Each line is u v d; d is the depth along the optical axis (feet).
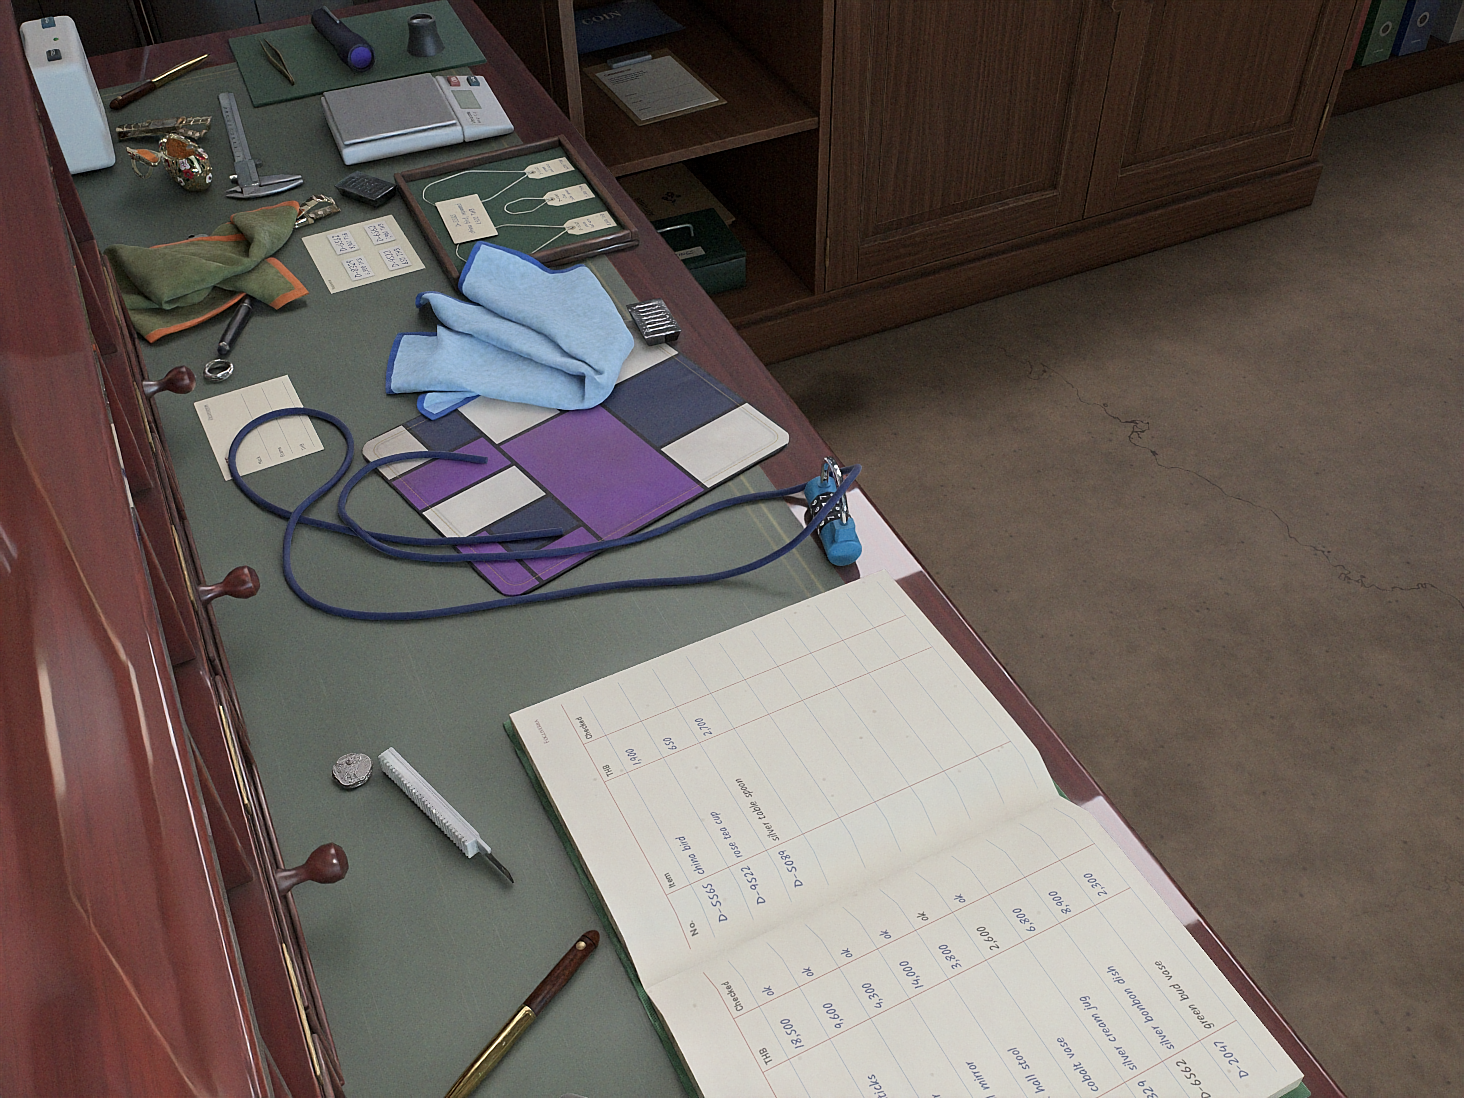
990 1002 2.401
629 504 3.377
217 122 4.764
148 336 3.859
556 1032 2.433
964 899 2.542
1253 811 5.721
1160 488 7.111
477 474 3.460
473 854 2.682
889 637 3.001
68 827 1.369
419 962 2.531
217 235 4.191
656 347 3.822
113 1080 1.187
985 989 2.418
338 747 2.877
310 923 2.589
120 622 1.561
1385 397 7.611
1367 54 9.603
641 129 6.929
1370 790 5.788
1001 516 6.977
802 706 2.867
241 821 2.326
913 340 8.022
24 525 1.674
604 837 2.645
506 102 4.845
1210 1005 2.398
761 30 7.302
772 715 2.851
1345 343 7.959
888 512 7.006
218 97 4.892
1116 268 8.519
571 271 4.061
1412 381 7.707
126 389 3.153
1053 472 7.206
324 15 5.130
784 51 7.129
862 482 7.166
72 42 4.386
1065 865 2.590
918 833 2.675
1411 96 10.028
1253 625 6.443
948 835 2.687
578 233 4.204
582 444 3.536
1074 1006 2.396
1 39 2.611
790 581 3.199
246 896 2.225
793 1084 2.302
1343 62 8.347
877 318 7.983
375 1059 2.402
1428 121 9.767
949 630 3.088
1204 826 5.672
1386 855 5.567
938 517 6.976
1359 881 5.484
